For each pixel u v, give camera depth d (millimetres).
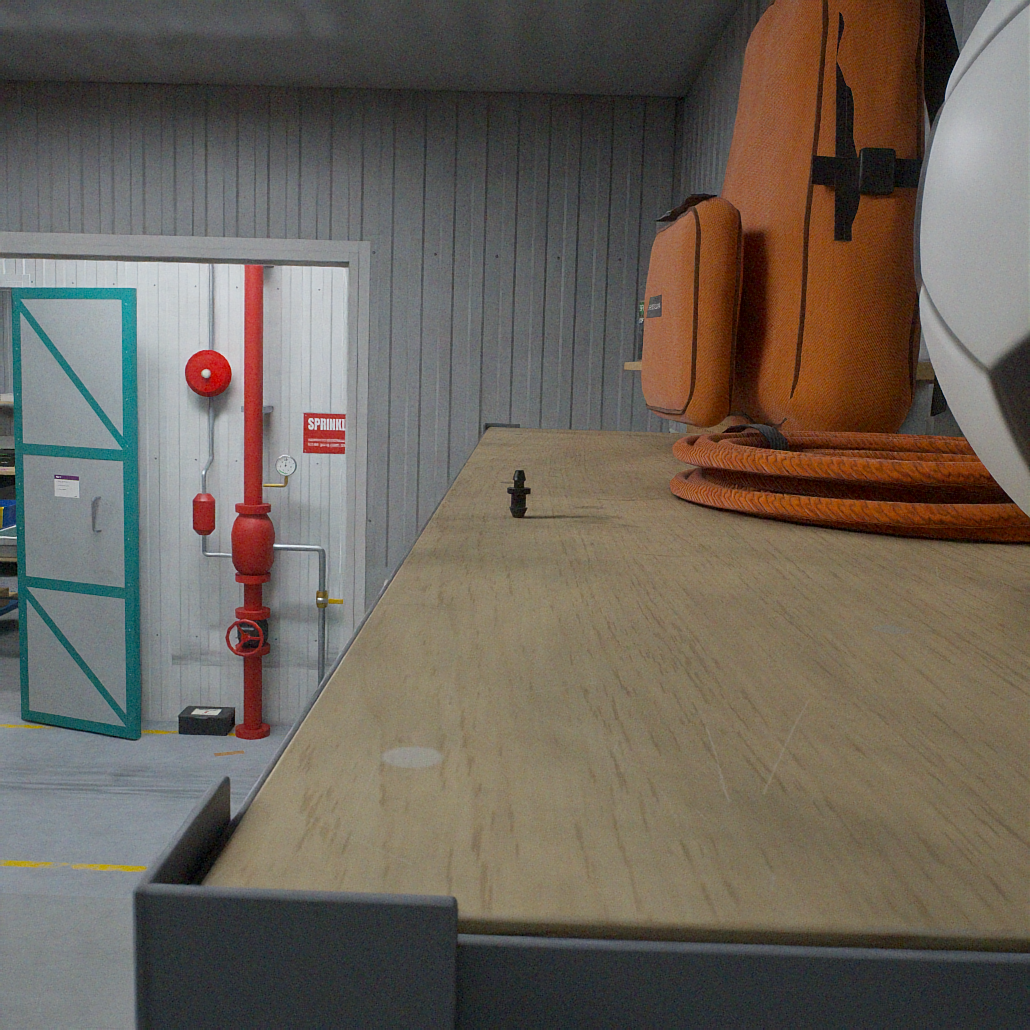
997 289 262
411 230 3591
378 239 3601
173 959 133
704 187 3038
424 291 3620
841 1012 135
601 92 3507
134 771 5157
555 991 136
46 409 5531
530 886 145
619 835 162
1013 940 136
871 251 818
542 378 3646
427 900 132
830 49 825
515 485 494
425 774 183
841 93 821
